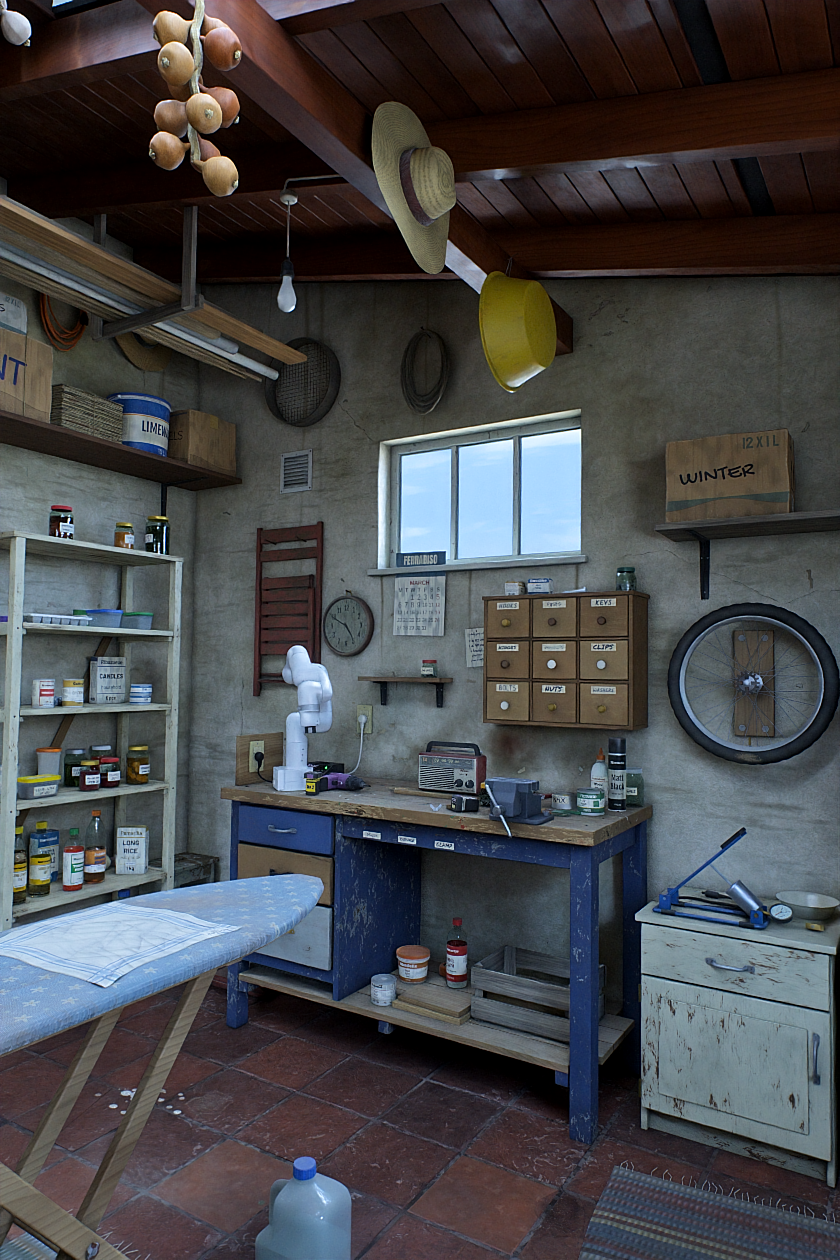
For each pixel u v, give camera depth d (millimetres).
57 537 3032
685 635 2683
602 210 2495
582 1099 2330
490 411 3233
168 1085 2616
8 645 2891
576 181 2356
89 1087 2598
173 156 1401
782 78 1736
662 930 2378
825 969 2152
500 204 2595
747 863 2655
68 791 3203
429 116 2181
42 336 3391
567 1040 2491
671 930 2365
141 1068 2725
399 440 3490
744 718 2661
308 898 1609
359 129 1918
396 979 2812
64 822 3443
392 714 3408
